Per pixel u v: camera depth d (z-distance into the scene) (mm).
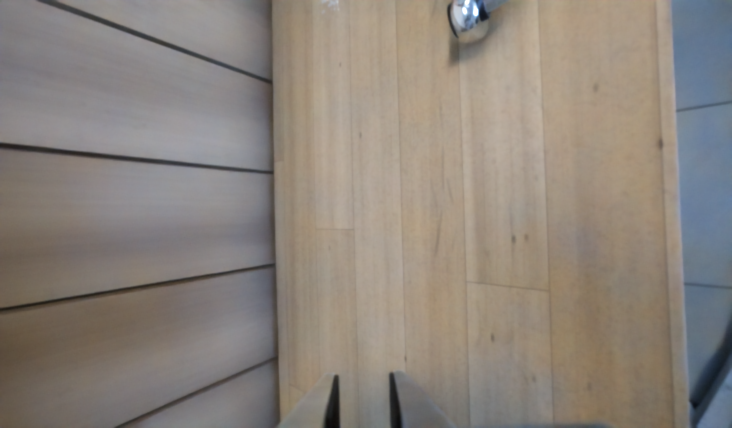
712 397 578
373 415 227
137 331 221
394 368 215
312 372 270
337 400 125
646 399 133
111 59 214
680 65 700
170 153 241
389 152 218
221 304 269
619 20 139
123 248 216
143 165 227
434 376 196
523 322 164
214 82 270
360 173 235
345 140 244
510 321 168
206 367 257
